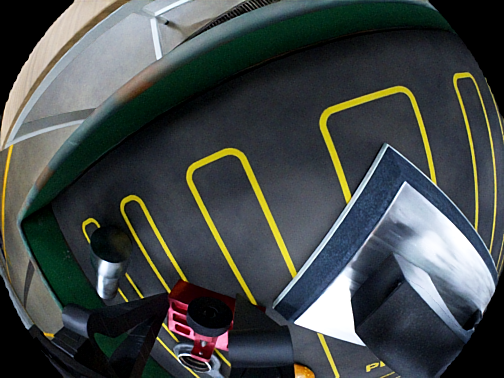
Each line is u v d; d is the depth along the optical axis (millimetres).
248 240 140
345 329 124
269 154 123
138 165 138
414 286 80
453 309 108
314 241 134
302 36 86
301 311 126
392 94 102
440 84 91
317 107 112
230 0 778
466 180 103
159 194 142
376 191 106
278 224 134
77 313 73
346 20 73
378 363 161
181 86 96
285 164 124
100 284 151
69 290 161
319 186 124
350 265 110
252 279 149
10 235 1924
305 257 138
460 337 52
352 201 118
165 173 137
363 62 100
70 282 167
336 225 123
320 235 132
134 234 154
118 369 84
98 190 151
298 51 106
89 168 149
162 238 151
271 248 139
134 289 175
